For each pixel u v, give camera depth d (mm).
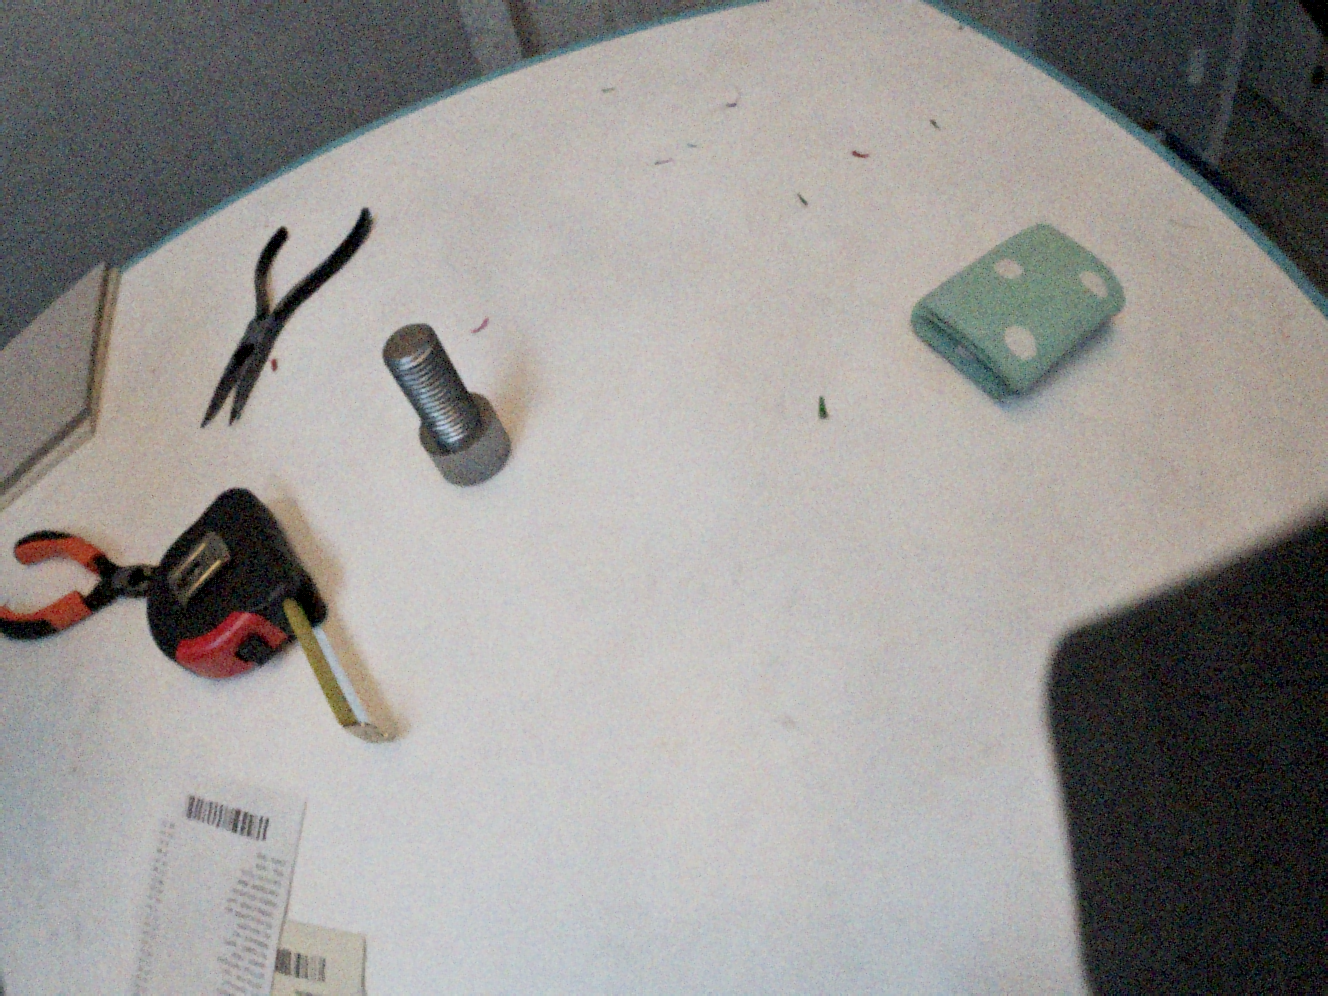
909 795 198
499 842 216
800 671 225
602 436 285
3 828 249
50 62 643
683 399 286
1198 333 253
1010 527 232
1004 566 226
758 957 184
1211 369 243
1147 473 229
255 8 740
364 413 321
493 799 223
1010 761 195
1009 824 186
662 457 275
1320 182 1443
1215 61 1186
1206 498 217
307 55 832
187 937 211
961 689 210
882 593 231
